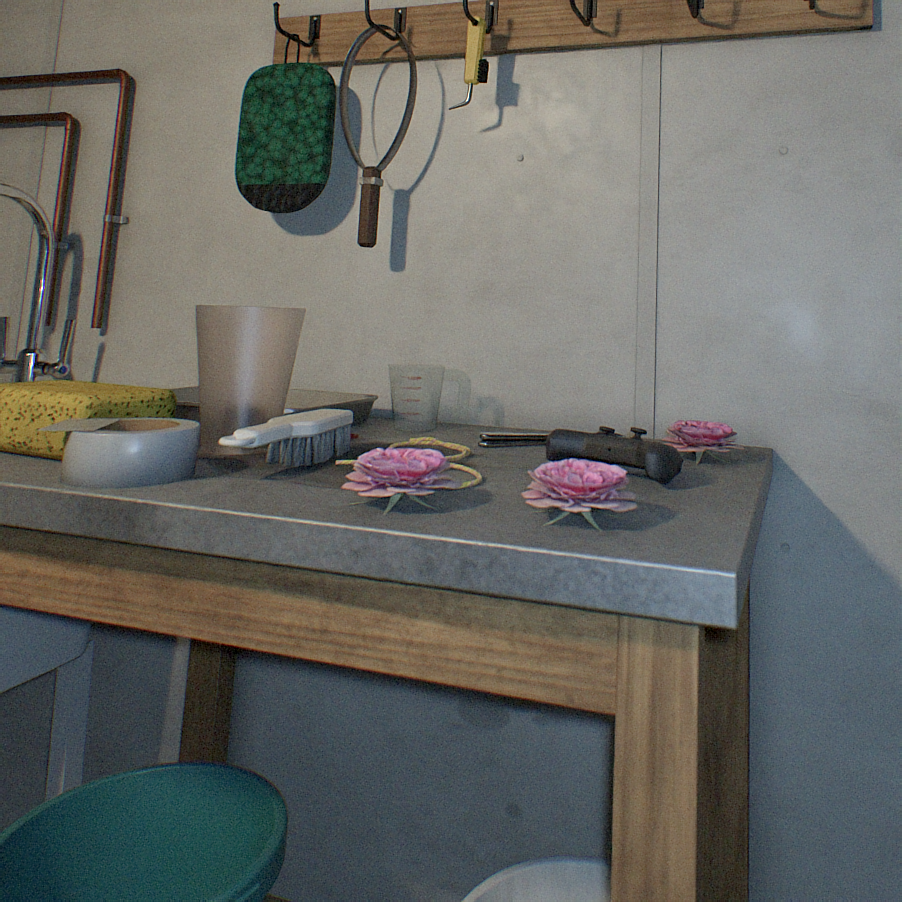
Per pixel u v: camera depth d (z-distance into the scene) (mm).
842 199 1110
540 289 1217
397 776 1165
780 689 1038
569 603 565
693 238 1161
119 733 1308
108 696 1324
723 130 1173
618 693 575
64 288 1483
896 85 1112
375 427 1148
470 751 1140
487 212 1261
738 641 1018
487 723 1140
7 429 852
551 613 607
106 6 1561
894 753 991
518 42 1269
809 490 1065
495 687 610
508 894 878
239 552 646
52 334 1475
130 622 711
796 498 1068
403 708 1178
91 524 692
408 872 1139
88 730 1325
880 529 1033
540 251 1226
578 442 861
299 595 669
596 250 1201
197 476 779
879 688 1006
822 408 1076
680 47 1211
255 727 1241
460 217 1273
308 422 847
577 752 1099
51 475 761
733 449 1059
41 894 893
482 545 589
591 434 864
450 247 1270
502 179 1263
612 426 1153
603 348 1175
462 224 1271
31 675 1053
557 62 1266
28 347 1359
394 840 1152
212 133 1440
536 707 1124
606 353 1172
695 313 1144
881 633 1015
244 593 684
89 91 1540
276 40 1406
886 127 1108
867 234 1093
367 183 1231
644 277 1170
